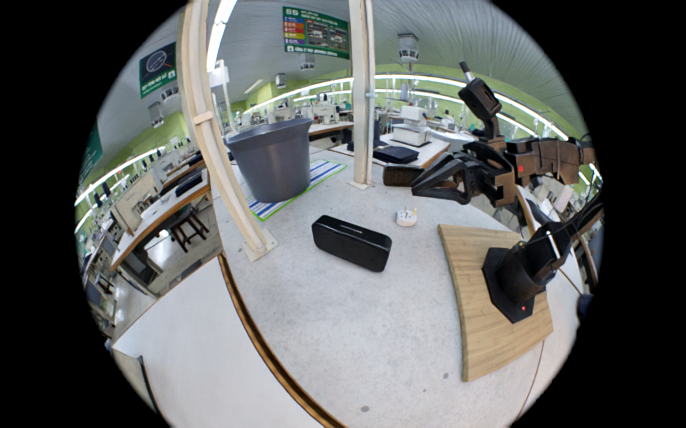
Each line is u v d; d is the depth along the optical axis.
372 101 0.334
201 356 0.136
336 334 0.205
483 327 0.153
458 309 0.205
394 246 0.331
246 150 0.327
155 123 3.349
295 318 0.225
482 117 0.106
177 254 1.179
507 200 0.088
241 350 0.169
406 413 0.090
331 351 0.184
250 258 0.312
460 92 0.105
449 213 0.406
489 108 0.084
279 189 0.439
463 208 0.422
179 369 0.090
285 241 0.356
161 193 1.092
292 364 0.165
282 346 0.186
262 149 0.335
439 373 0.130
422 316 0.212
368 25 0.174
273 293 0.258
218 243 0.971
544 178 0.392
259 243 0.304
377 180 0.558
